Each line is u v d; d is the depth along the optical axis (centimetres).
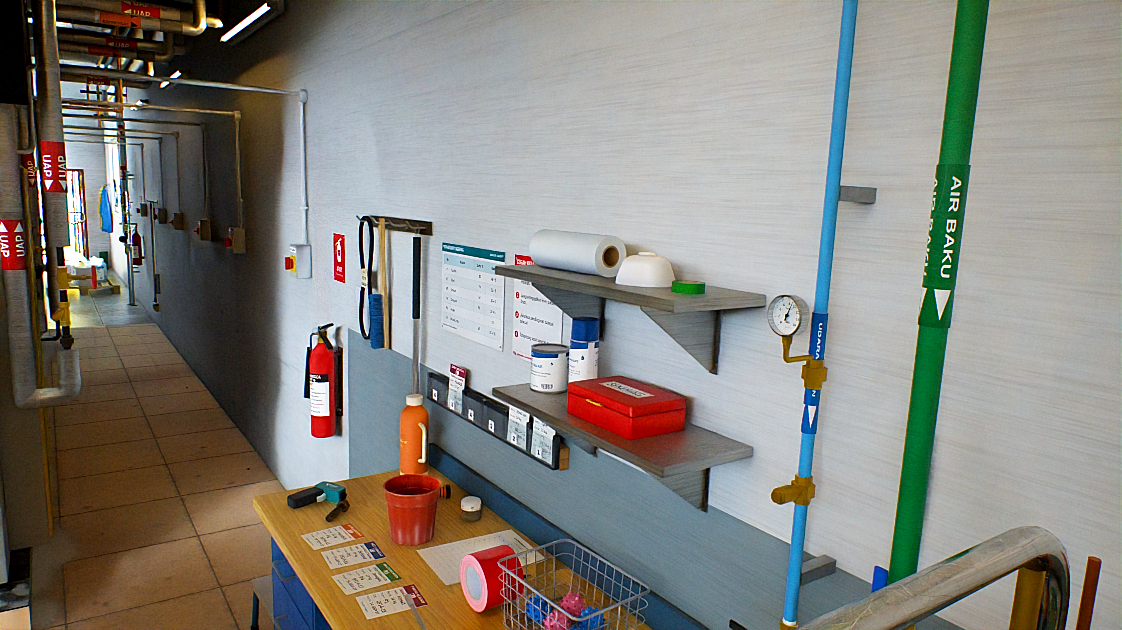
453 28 238.3
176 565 359.5
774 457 142.0
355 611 174.7
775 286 139.3
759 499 145.7
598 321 171.6
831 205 116.0
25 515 327.0
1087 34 95.4
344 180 332.5
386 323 294.0
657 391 157.4
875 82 120.1
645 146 166.6
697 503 156.9
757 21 138.8
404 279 283.6
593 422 155.7
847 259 126.4
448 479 257.4
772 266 139.5
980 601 111.3
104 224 1463.1
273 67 418.8
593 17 179.0
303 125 373.0
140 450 510.9
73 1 413.1
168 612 319.9
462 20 233.0
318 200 365.5
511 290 218.7
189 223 694.2
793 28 132.3
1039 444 103.2
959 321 111.4
